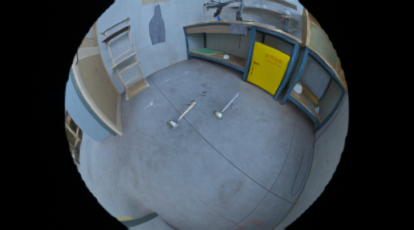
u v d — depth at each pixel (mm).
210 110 852
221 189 416
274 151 545
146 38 967
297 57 634
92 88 286
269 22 622
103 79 540
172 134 694
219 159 561
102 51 427
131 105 945
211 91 1038
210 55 1444
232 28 692
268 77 873
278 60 648
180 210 295
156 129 722
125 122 763
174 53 1586
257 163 509
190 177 478
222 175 484
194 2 864
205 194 396
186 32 1330
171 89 1100
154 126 742
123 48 760
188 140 662
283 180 356
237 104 895
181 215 263
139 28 725
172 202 335
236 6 627
